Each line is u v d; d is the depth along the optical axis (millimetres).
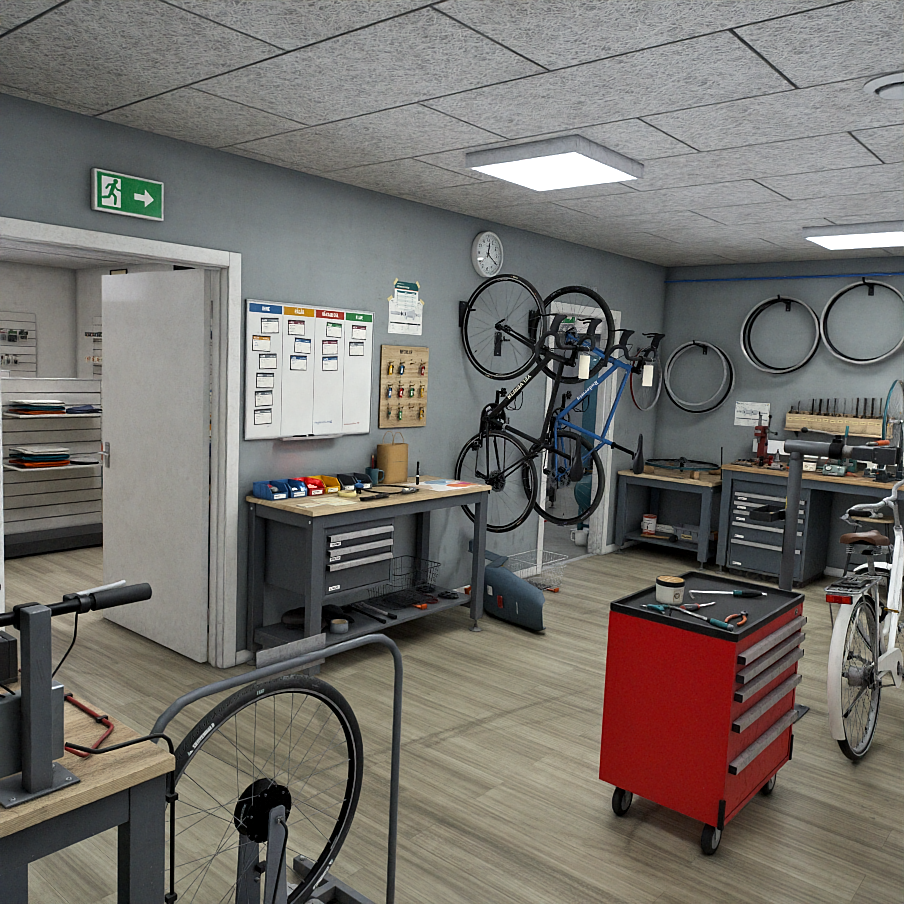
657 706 2822
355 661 4430
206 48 2625
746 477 6527
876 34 2307
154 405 4450
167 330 4325
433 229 5137
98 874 2558
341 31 2440
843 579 3565
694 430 7525
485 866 2678
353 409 4756
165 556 4462
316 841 2776
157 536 4505
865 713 4038
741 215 5003
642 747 2868
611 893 2569
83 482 6928
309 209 4380
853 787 3303
